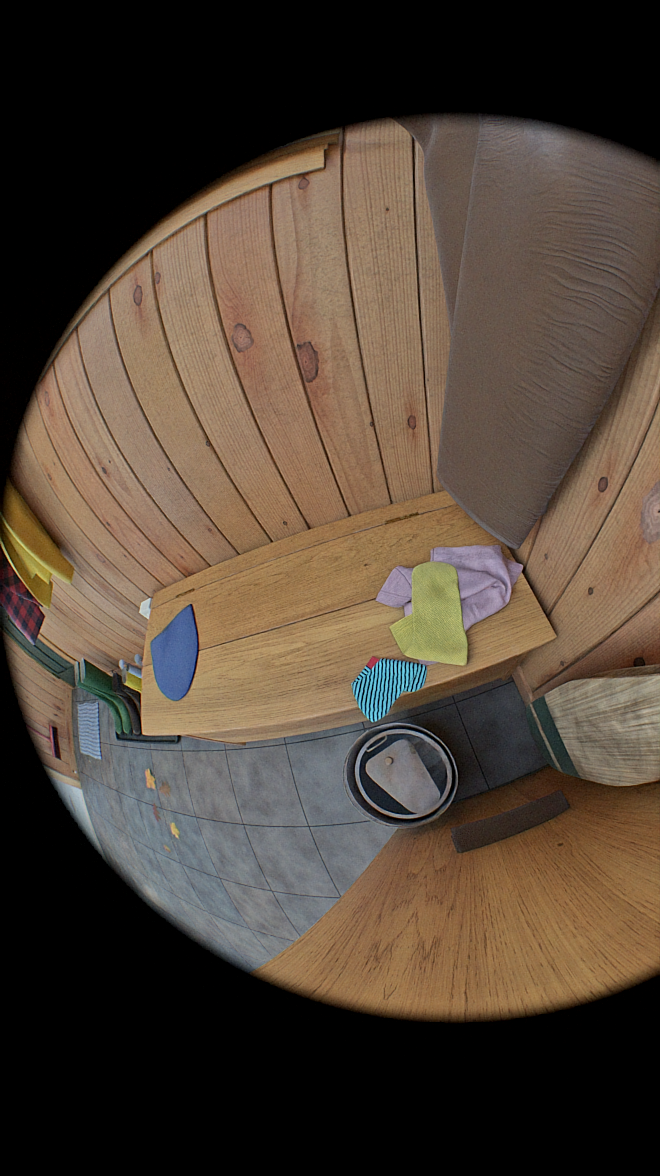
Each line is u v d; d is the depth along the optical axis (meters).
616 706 0.224
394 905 0.151
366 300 0.299
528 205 0.070
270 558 0.584
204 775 0.583
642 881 0.084
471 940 0.077
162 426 0.281
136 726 0.561
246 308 0.220
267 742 0.716
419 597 0.500
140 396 0.206
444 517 0.640
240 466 0.442
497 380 0.239
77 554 0.265
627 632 0.317
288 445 0.461
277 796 0.607
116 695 0.555
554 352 0.170
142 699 0.347
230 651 0.452
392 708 0.670
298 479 0.531
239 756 0.666
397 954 0.058
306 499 0.579
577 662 0.468
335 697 0.419
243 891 0.293
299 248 0.174
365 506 0.664
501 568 0.533
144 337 0.129
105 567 0.367
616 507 0.284
